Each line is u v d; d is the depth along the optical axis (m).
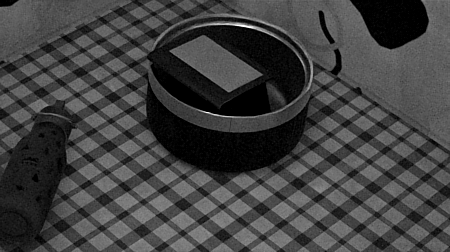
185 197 1.450
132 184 1.458
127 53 1.647
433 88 1.532
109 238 1.388
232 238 1.407
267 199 1.461
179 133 1.455
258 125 1.429
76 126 1.483
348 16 1.586
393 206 1.472
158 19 1.711
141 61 1.636
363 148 1.547
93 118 1.541
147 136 1.525
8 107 1.541
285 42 1.548
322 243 1.414
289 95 1.570
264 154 1.466
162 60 1.450
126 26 1.692
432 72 1.521
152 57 1.454
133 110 1.560
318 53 1.659
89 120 1.537
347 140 1.555
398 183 1.504
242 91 1.430
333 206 1.462
